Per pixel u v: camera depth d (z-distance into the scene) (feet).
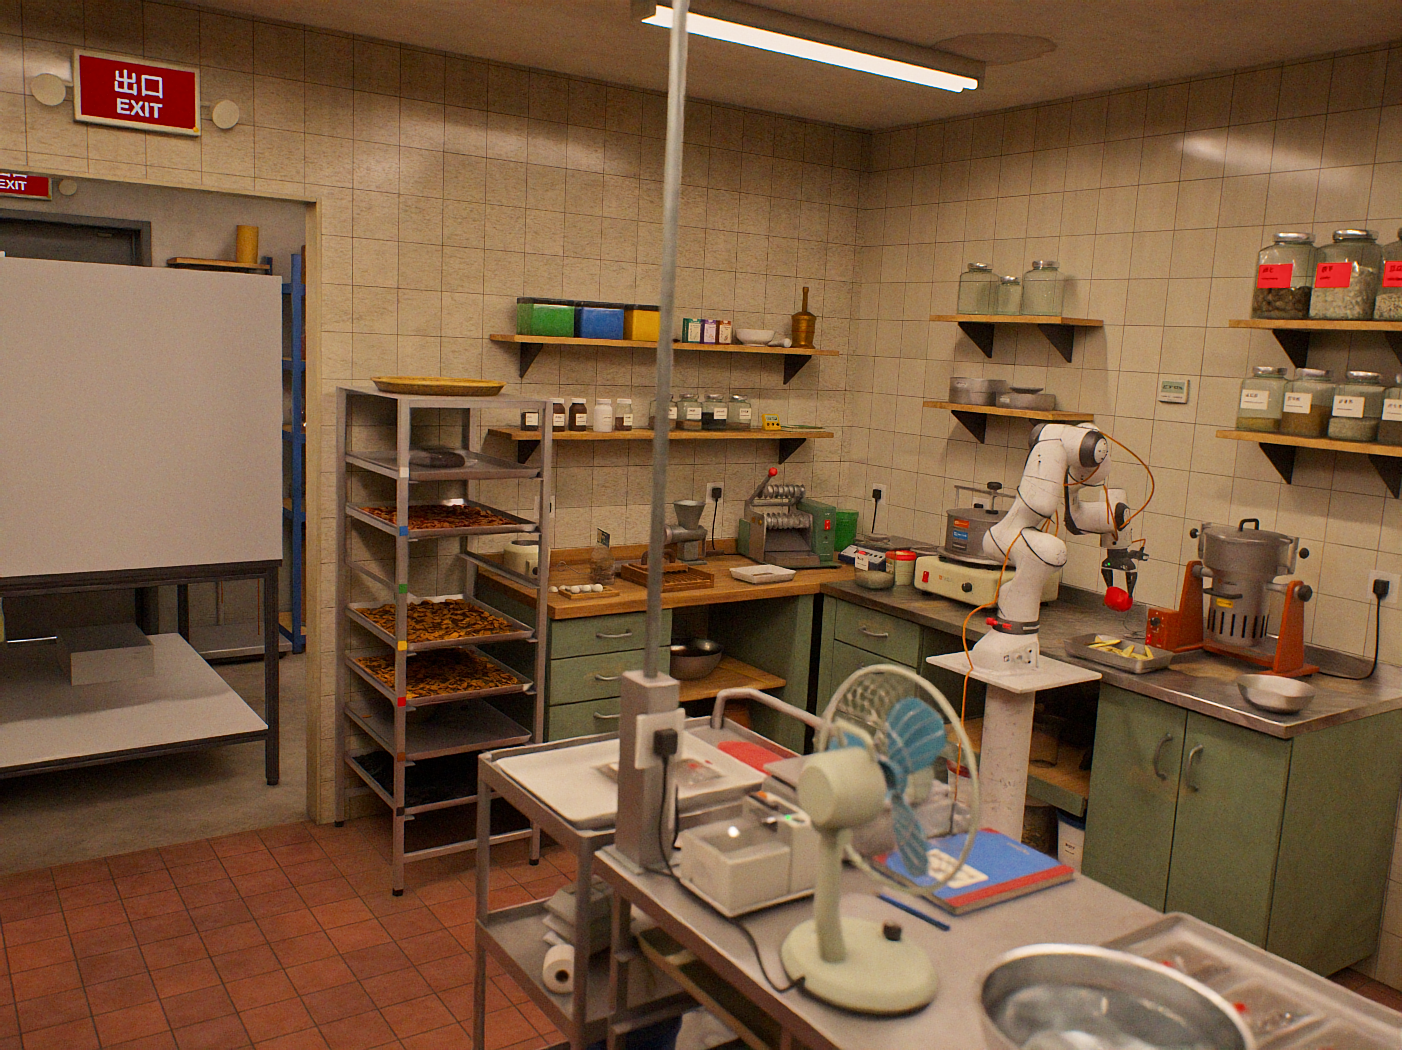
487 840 7.659
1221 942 5.570
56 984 9.932
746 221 15.292
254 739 14.172
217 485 13.433
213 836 12.899
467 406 11.383
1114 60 11.745
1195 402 12.367
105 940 10.663
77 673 15.383
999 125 14.370
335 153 12.307
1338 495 11.180
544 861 12.695
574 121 13.745
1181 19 10.229
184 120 11.337
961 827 6.715
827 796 4.841
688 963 6.299
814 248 15.973
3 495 12.233
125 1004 9.696
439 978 10.317
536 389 13.999
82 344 12.438
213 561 13.535
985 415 14.711
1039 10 10.174
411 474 11.234
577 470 14.472
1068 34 10.884
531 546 13.482
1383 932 11.014
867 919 5.706
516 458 13.992
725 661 15.192
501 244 13.477
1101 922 5.794
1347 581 11.146
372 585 13.246
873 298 16.345
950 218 15.098
